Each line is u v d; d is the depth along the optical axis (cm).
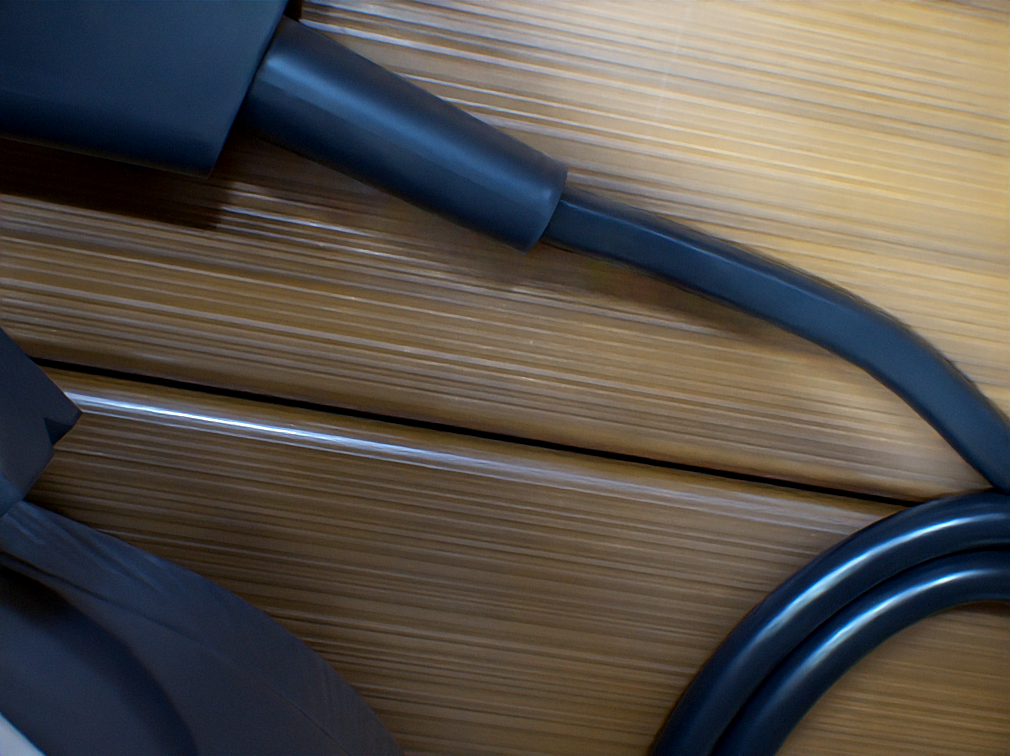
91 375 12.4
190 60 10.6
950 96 12.2
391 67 11.8
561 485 12.8
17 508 11.6
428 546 12.8
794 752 13.6
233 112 10.8
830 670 12.9
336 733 11.5
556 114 12.0
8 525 11.3
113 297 12.1
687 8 11.9
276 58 10.8
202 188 11.9
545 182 11.3
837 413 12.8
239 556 12.7
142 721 9.7
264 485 12.6
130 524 12.5
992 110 12.3
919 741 13.7
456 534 12.8
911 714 13.6
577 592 13.0
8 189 11.8
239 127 11.1
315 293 12.2
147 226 11.9
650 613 13.1
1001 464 12.6
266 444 12.5
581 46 11.9
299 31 10.9
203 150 10.8
